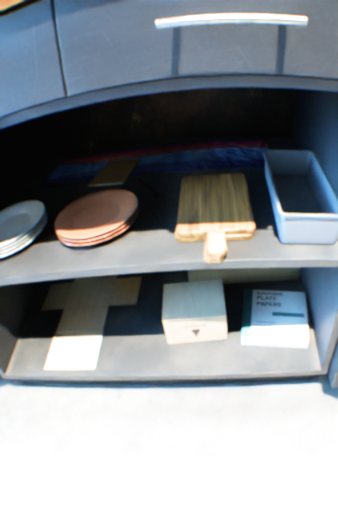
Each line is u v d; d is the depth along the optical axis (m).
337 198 0.660
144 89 0.407
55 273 0.656
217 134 1.053
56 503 0.767
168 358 0.922
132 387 0.984
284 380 0.986
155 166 0.926
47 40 0.314
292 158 0.831
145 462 0.846
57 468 0.827
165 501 0.783
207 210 0.718
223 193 0.762
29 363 0.919
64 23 0.301
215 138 1.051
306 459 0.841
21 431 0.890
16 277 0.656
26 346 0.958
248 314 0.968
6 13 0.282
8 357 0.917
